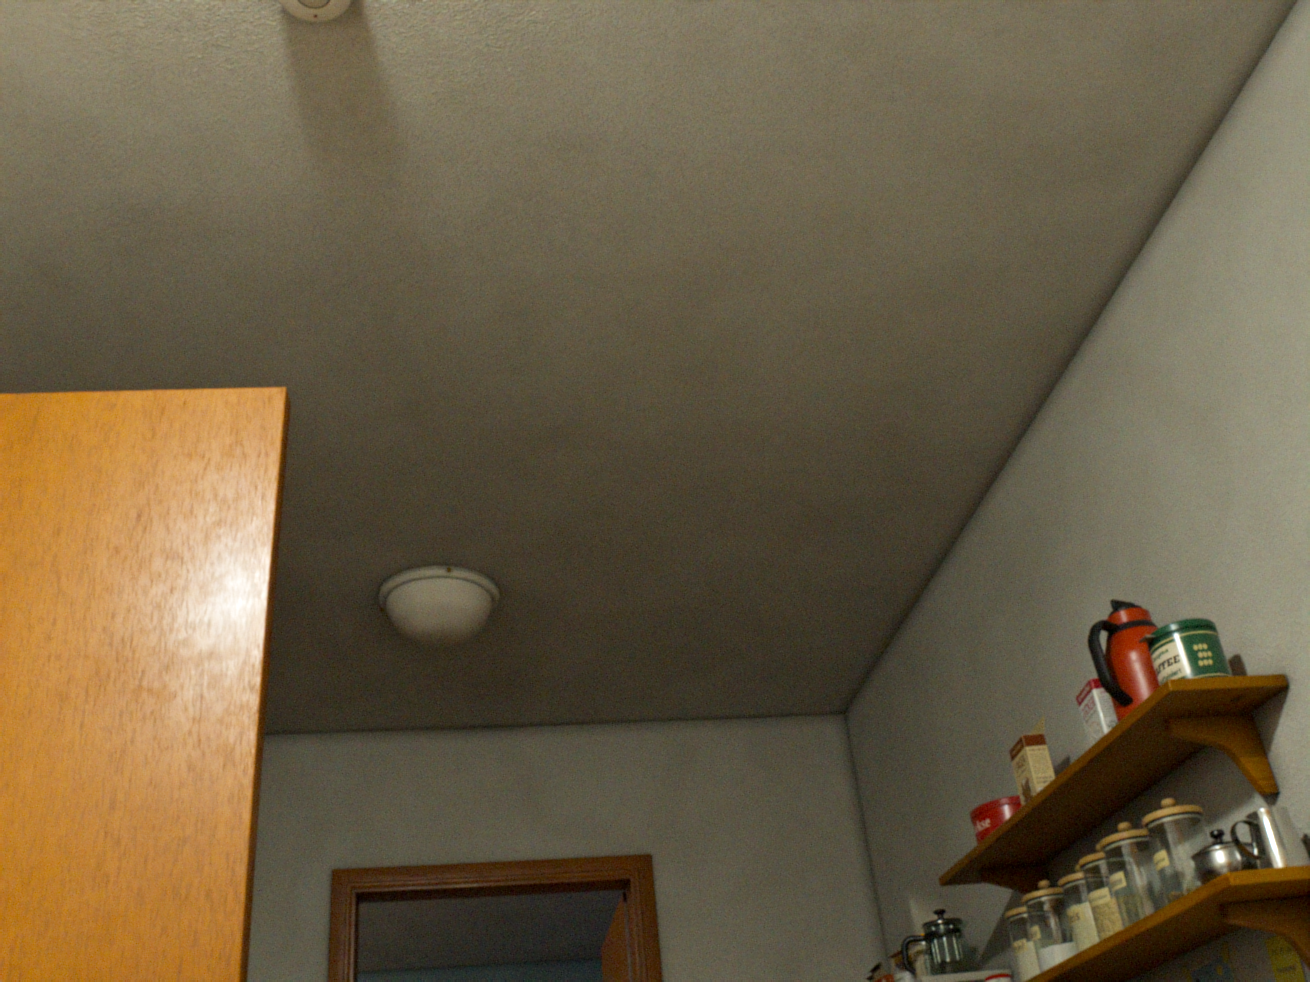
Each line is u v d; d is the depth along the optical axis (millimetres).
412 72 1775
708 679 3765
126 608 1389
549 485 2754
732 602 3331
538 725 3964
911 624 3477
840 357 2448
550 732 3962
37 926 1198
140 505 1461
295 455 2568
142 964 1189
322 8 1625
